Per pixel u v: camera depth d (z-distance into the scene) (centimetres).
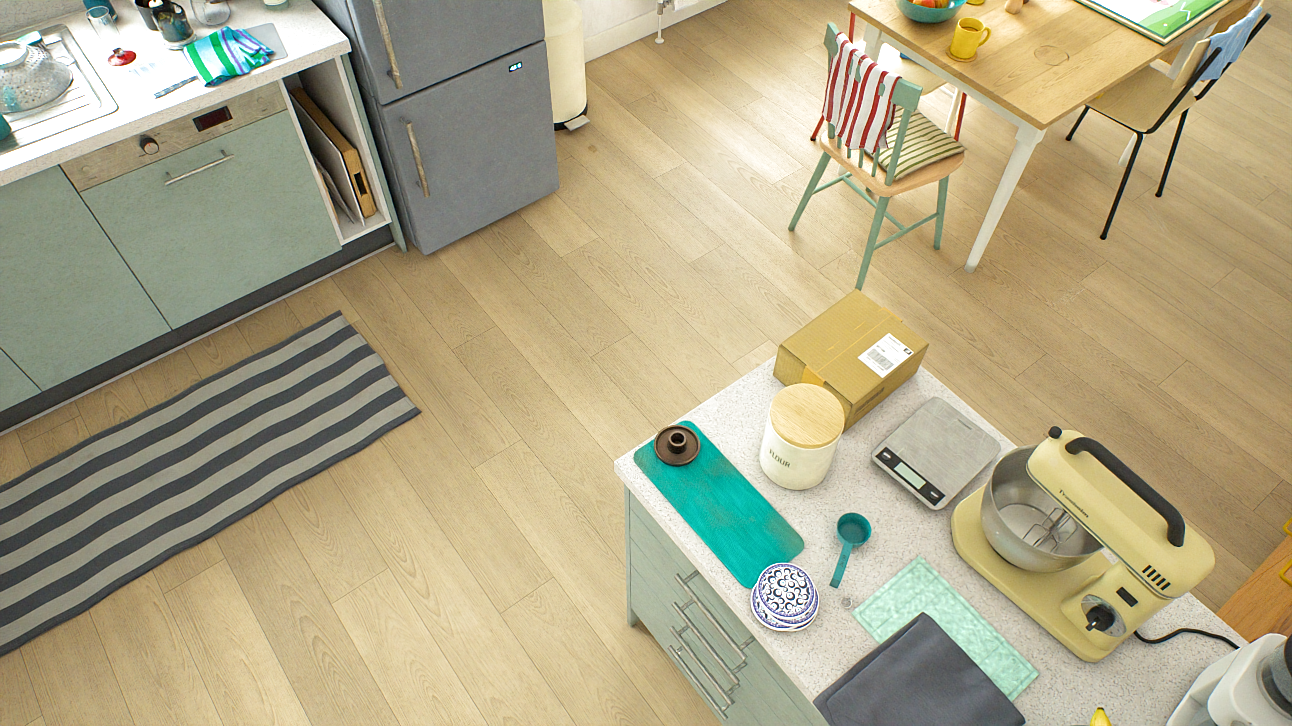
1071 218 338.5
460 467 269.7
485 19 266.1
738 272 319.7
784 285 316.1
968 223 336.3
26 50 228.0
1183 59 316.0
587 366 293.4
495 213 324.6
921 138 291.8
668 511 161.1
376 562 250.8
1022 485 157.6
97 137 223.7
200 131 243.7
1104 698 141.8
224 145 251.2
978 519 157.5
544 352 296.7
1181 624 149.4
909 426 170.1
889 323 174.9
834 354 170.1
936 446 167.4
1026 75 268.9
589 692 229.7
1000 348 299.9
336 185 311.8
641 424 279.8
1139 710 140.8
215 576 247.7
